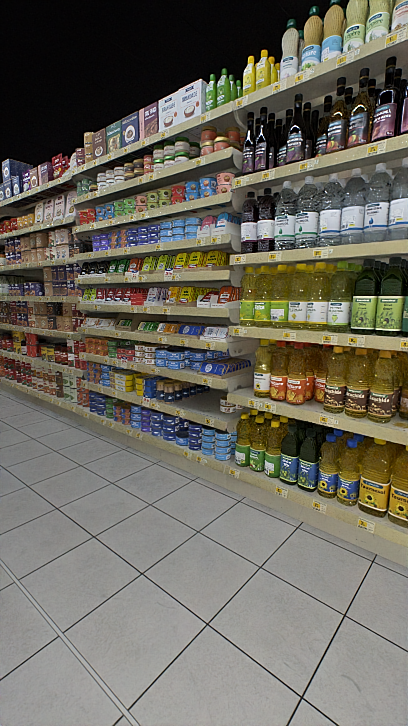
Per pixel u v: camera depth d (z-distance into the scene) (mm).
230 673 928
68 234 2547
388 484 1347
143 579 1231
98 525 1519
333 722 826
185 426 2164
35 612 1102
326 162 1287
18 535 1453
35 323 3071
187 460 1981
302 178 1534
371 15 1173
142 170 1960
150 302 2019
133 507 1651
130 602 1139
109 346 2345
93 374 2558
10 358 3533
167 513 1607
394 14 1137
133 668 939
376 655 980
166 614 1097
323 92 1435
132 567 1285
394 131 1189
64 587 1196
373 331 1311
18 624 1062
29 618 1081
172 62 3078
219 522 1546
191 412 1902
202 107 1643
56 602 1137
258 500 1697
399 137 1137
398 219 1196
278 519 1571
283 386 1574
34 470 1995
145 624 1063
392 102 1170
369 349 1408
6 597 1156
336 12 1247
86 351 2538
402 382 1372
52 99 3673
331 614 1103
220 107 1544
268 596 1166
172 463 2066
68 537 1443
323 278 1392
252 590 1190
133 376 2335
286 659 965
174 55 2990
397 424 1317
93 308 2364
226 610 1113
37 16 2599
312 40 1304
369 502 1382
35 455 2183
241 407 1968
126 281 2104
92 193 2211
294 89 1416
